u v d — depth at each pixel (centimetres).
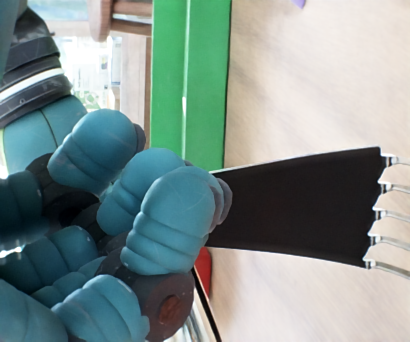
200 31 58.0
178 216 14.2
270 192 30.1
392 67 35.8
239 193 29.8
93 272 16.0
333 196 30.6
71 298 14.1
